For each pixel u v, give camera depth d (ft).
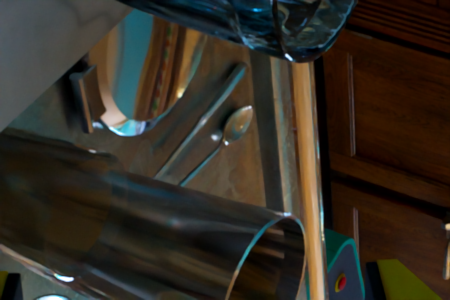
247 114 3.366
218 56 3.156
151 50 2.766
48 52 1.867
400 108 9.243
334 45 9.080
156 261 2.350
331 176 10.210
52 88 2.565
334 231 10.529
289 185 3.655
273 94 3.373
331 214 10.602
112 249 2.388
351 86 9.293
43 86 1.883
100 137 2.785
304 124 3.598
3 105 1.810
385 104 9.286
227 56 3.199
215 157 3.317
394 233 10.233
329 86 9.389
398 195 9.995
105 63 2.644
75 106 2.659
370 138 9.605
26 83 1.843
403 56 8.847
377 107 9.345
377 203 10.037
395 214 10.027
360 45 8.963
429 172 9.562
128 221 2.392
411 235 10.153
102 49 2.623
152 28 2.741
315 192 3.811
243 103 3.364
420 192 9.719
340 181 10.124
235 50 3.228
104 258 2.396
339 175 10.156
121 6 2.002
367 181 10.051
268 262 2.600
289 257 2.578
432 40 8.626
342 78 9.270
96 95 2.665
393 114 9.318
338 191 10.156
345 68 9.187
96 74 2.640
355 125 9.583
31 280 2.718
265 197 3.676
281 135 3.493
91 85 2.636
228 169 3.409
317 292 4.125
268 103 3.401
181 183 3.131
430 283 10.456
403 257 10.387
